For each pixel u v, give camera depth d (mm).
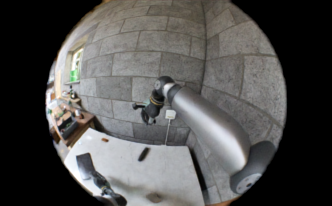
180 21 451
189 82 662
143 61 584
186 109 164
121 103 693
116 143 509
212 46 451
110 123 764
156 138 843
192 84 667
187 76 642
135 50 546
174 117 747
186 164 433
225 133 85
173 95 224
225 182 150
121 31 448
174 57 586
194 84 667
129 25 433
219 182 187
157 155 498
